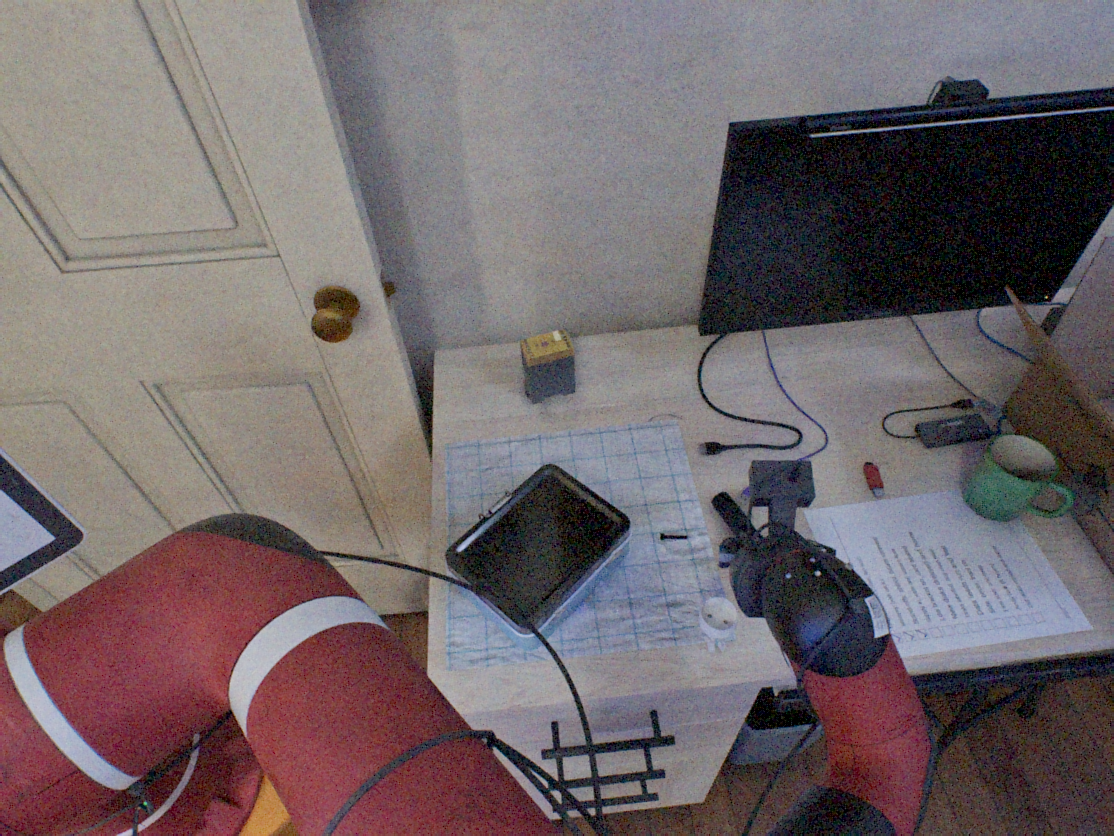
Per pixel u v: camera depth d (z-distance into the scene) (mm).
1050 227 955
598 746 871
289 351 1024
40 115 753
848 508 966
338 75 930
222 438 1171
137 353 1010
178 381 1061
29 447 1160
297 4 682
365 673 404
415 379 1373
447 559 861
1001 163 871
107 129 768
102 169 803
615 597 895
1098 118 836
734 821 1378
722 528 955
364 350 1030
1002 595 874
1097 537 900
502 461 1047
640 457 1039
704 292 999
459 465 1046
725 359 1164
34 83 728
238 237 888
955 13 943
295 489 1291
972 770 1416
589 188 1091
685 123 1025
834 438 1046
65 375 1034
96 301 936
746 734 1244
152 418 1115
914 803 549
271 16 687
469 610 894
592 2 892
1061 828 1344
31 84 728
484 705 817
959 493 973
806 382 1122
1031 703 1425
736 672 828
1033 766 1416
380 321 990
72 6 676
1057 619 850
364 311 974
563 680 832
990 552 912
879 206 903
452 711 406
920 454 1019
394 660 424
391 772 353
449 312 1253
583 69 953
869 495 978
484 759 374
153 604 472
